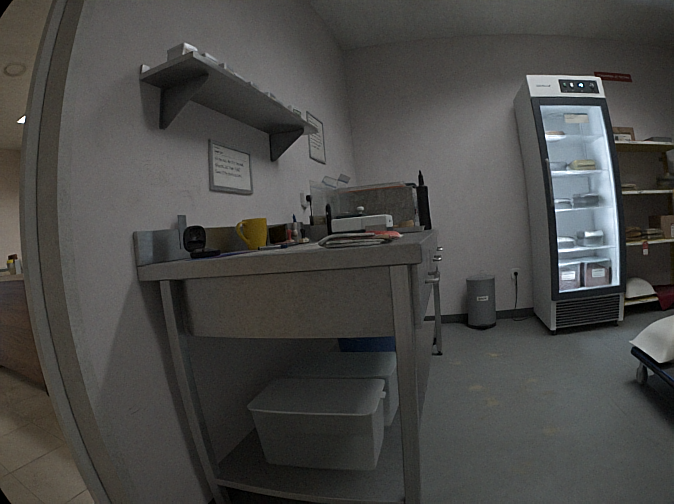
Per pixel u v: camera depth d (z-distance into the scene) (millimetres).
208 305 914
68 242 655
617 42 2764
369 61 3358
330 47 2937
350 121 3446
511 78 3087
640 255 2934
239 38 1443
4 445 1066
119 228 828
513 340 2645
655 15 2047
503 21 2791
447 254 3355
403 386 783
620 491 817
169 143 1033
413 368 776
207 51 1210
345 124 3250
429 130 3300
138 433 782
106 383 718
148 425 827
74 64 621
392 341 1611
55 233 629
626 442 1073
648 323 2330
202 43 1172
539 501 926
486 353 2469
